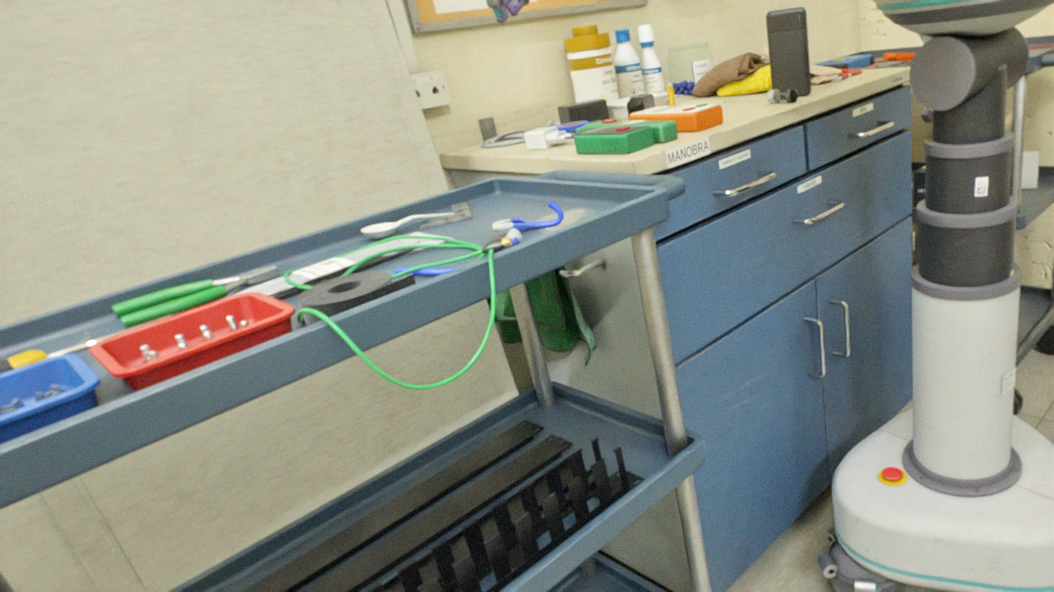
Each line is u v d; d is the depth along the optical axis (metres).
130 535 0.799
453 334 1.072
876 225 1.424
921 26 0.872
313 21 0.906
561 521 0.763
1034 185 1.725
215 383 0.462
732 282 1.096
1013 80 0.940
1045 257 2.038
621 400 1.130
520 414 1.047
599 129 0.993
